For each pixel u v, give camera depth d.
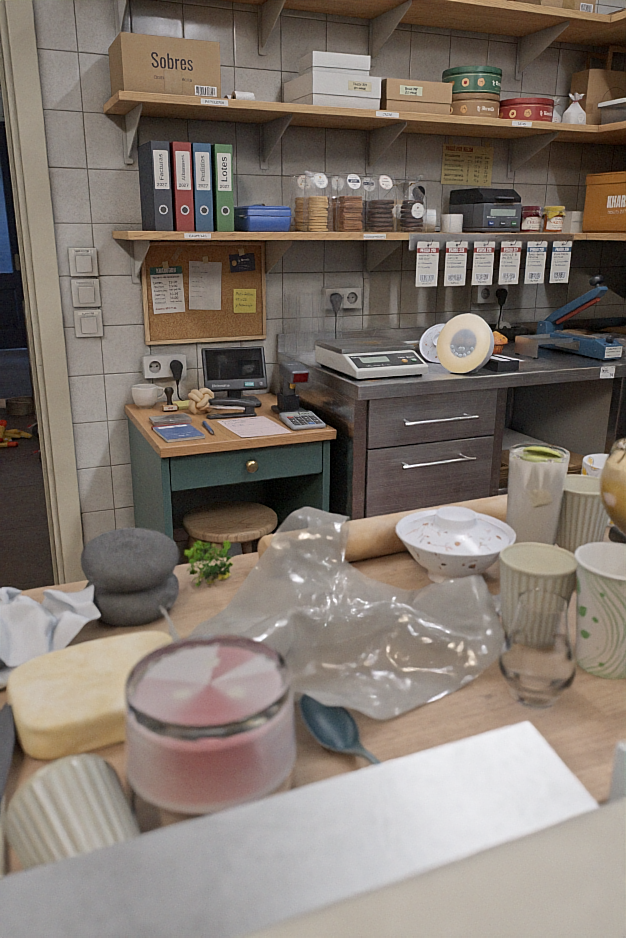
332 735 0.614
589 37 2.592
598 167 2.870
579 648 0.719
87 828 0.443
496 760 0.441
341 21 2.349
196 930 0.341
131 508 2.516
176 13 2.162
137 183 2.245
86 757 0.491
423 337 2.413
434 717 0.647
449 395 2.157
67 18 2.061
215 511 2.375
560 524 0.956
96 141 2.171
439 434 2.181
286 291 2.519
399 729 0.632
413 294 2.710
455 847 0.388
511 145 2.691
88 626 0.791
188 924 0.343
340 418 2.169
